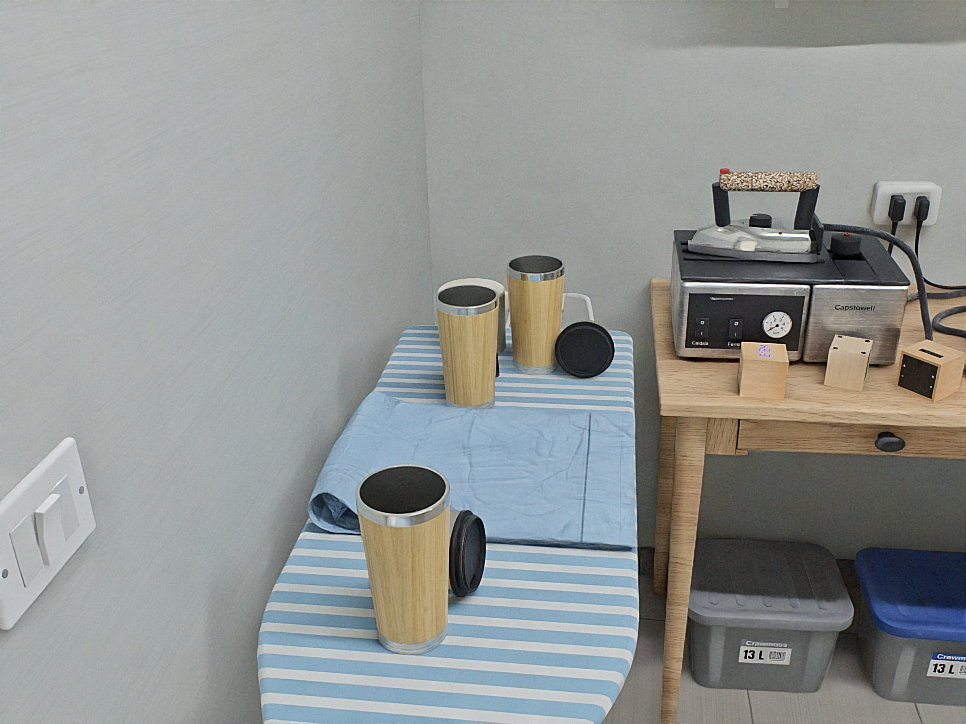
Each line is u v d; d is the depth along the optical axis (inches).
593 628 36.24
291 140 44.90
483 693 33.41
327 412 52.29
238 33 38.18
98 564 28.93
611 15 70.70
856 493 85.31
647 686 78.92
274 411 43.89
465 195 78.23
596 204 77.07
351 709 32.90
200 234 35.31
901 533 86.46
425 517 32.43
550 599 37.82
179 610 34.65
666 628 68.60
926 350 58.86
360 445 45.71
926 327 65.11
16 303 24.48
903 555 79.97
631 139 74.44
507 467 45.59
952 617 73.13
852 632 84.03
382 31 61.51
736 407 58.50
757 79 71.26
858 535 87.16
